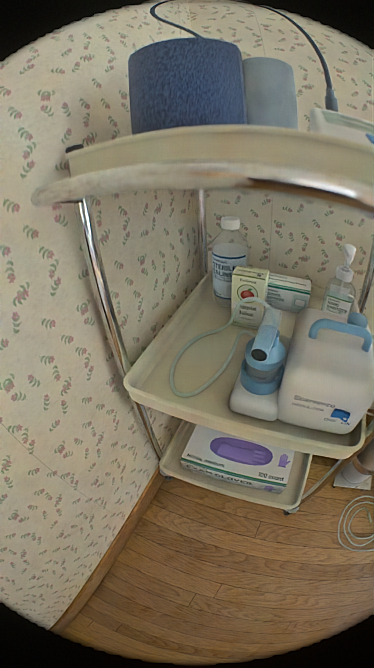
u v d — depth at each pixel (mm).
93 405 373
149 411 559
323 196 88
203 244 551
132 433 504
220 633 272
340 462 326
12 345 223
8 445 221
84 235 249
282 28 173
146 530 574
